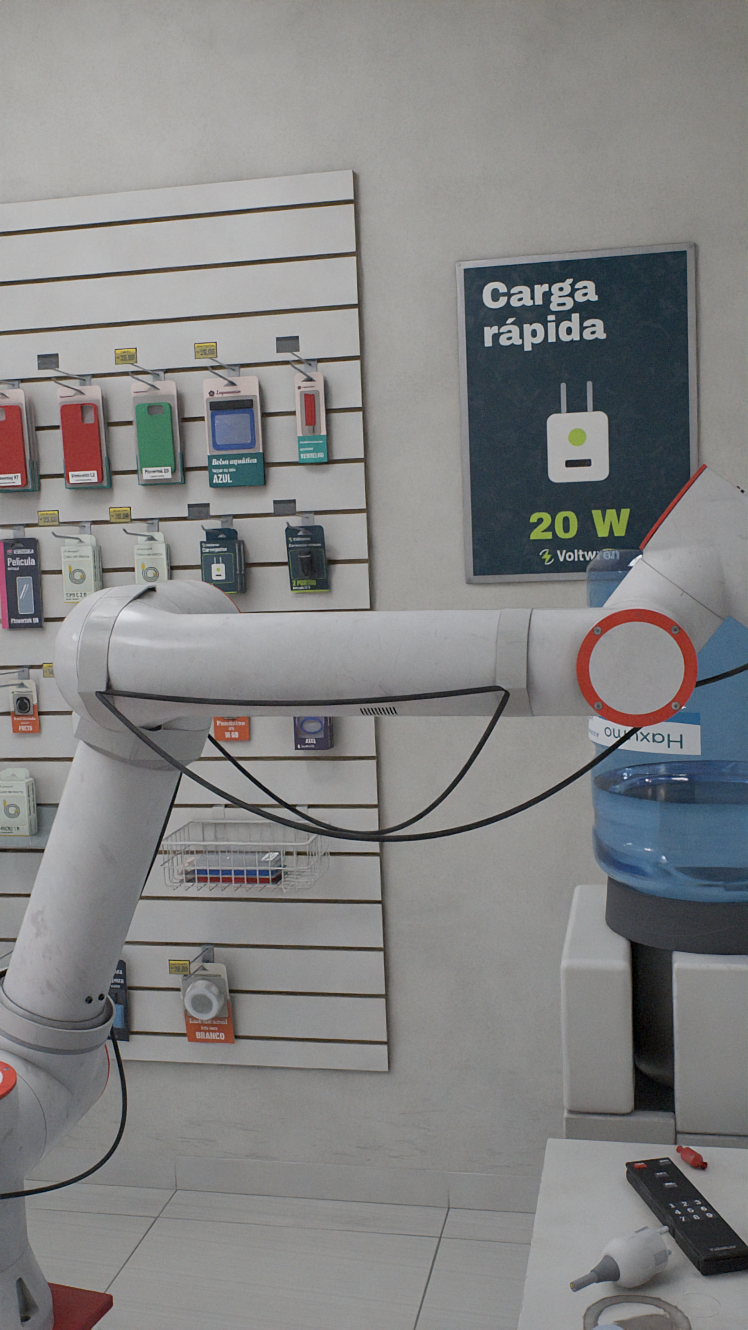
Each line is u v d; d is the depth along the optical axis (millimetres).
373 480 2657
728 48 2438
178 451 2685
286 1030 2800
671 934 1390
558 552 2588
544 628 906
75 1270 2604
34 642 2824
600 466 2554
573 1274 1089
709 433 2516
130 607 990
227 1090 2861
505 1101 2737
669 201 2487
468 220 2566
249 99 2628
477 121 2543
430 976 2741
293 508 2500
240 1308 2452
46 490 2782
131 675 957
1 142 2741
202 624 960
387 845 2731
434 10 2538
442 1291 2481
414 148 2572
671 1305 1041
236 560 2647
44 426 2782
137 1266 2609
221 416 2663
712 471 989
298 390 2629
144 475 2693
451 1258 2593
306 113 2608
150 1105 2903
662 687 878
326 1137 2826
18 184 2743
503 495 2598
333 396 2637
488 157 2546
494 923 2702
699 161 2469
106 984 1174
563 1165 1276
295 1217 2773
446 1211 2773
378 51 2567
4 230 2741
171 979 2841
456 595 2647
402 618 934
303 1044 2795
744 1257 1083
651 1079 1466
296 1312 2433
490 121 2538
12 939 2923
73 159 2714
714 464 2520
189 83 2649
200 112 2650
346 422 2638
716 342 2496
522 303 2552
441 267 2586
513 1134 2741
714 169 2465
